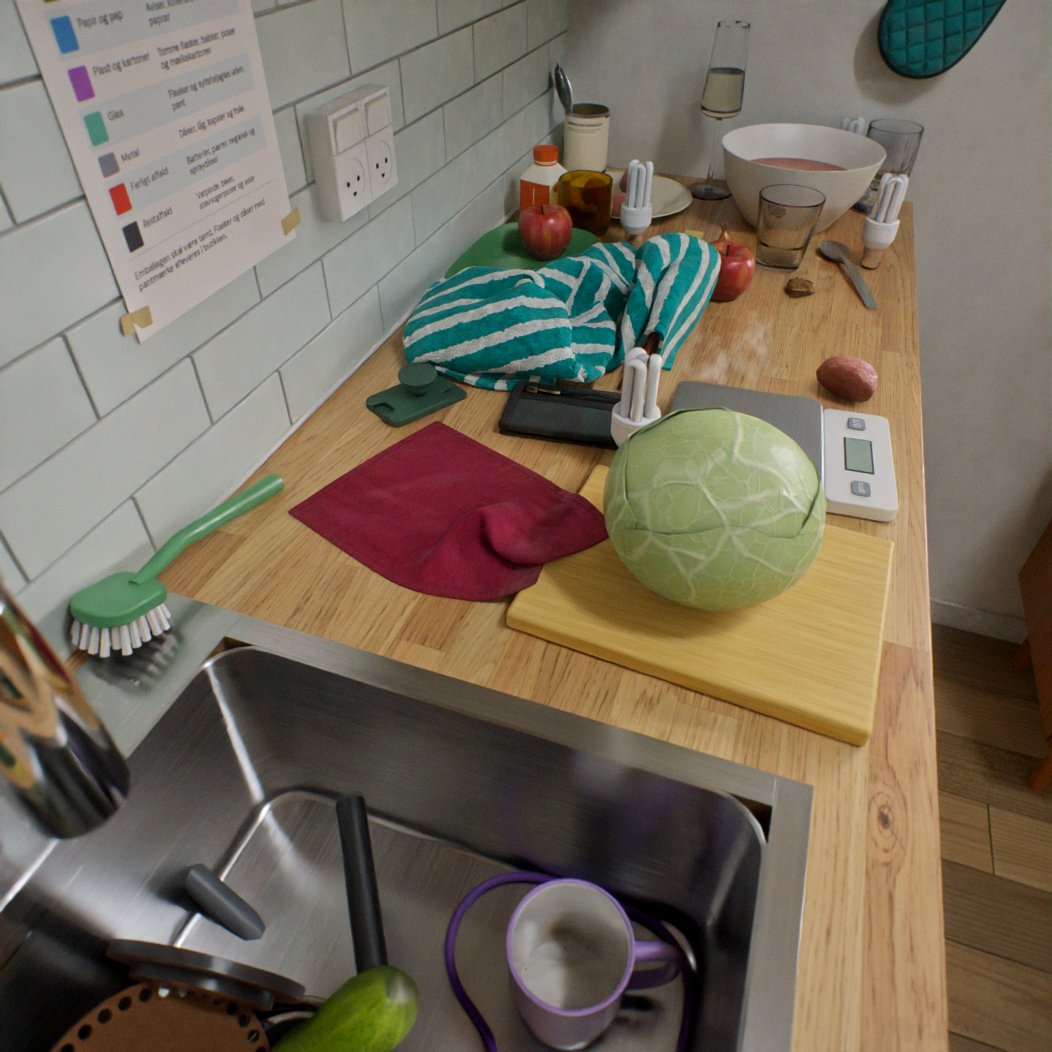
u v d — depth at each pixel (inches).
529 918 21.47
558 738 20.28
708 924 21.89
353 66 29.11
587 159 51.03
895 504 26.49
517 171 47.58
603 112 51.22
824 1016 15.60
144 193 21.24
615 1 48.59
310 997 22.13
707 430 20.45
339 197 28.61
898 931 16.80
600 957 22.75
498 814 23.49
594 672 21.96
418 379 31.28
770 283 40.87
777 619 22.51
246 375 27.28
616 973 21.78
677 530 19.59
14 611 8.53
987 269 50.94
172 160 21.91
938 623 69.73
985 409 56.74
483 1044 21.34
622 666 22.12
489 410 31.86
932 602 68.51
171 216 22.33
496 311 32.46
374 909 20.66
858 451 28.71
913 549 25.75
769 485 19.40
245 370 27.17
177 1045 19.22
